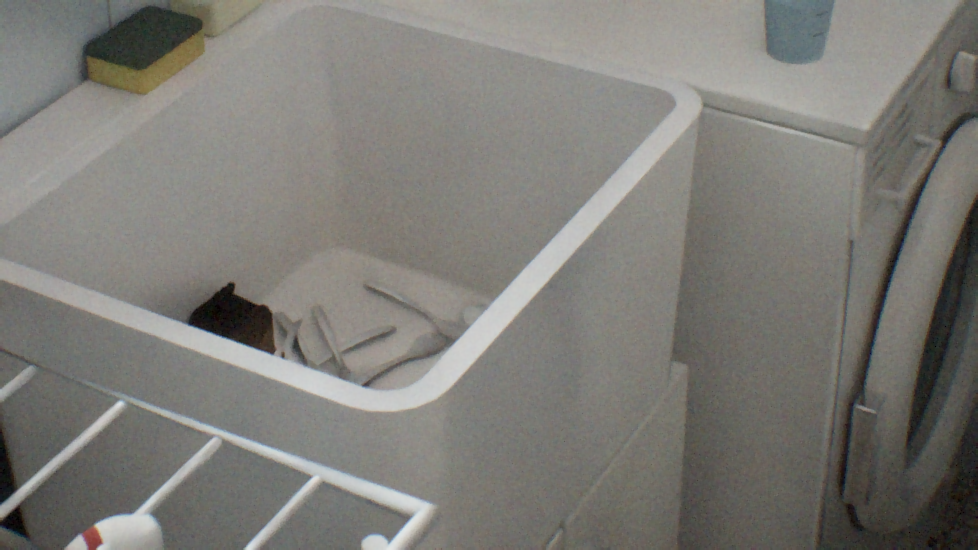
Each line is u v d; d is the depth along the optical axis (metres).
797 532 1.947
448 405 1.378
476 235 1.897
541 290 1.474
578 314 1.558
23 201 1.594
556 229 1.845
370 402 1.358
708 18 1.905
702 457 1.971
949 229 1.951
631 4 1.935
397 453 1.371
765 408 1.904
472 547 1.491
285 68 1.879
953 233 1.957
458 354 1.403
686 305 1.904
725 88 1.786
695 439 1.966
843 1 1.930
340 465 1.391
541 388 1.529
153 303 1.762
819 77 1.799
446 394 1.371
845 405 1.919
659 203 1.659
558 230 1.844
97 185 1.661
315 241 1.982
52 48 1.734
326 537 1.436
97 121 1.704
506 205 1.865
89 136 1.683
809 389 1.868
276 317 1.889
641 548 1.860
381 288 1.921
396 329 1.877
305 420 1.388
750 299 1.861
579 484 1.671
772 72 1.809
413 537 1.173
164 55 1.750
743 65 1.822
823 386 1.858
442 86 1.852
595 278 1.570
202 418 1.448
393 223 1.946
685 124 1.673
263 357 1.406
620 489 1.768
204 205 1.804
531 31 1.892
